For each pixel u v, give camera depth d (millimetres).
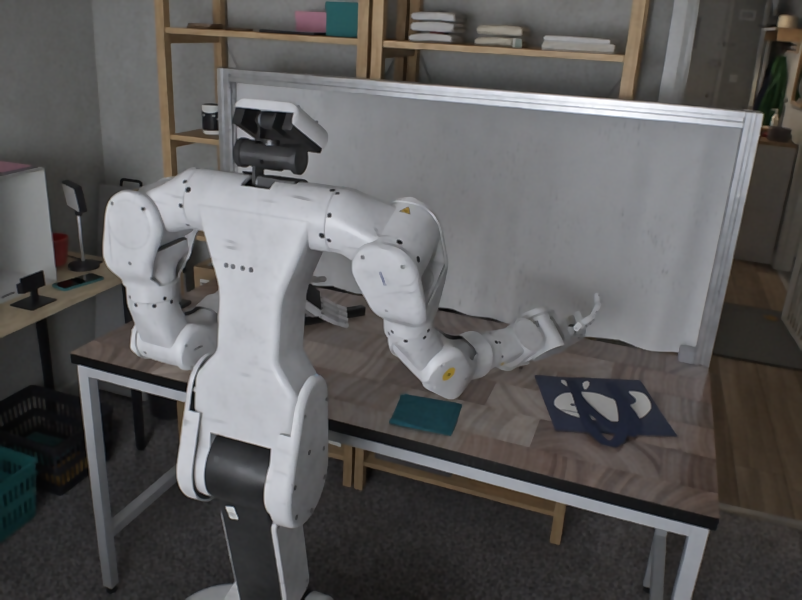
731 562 2329
